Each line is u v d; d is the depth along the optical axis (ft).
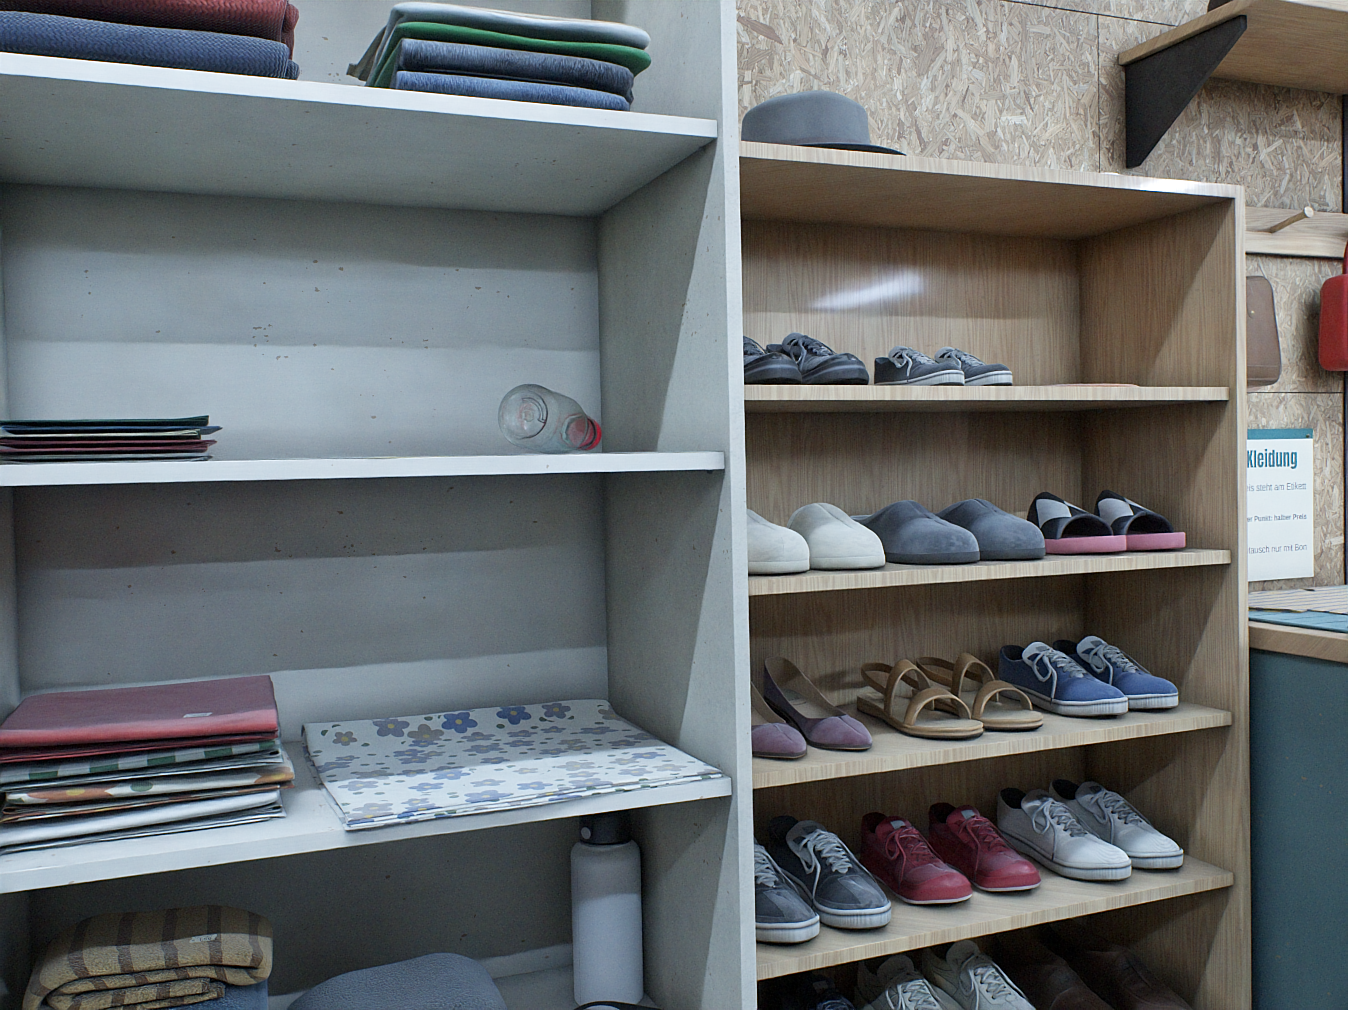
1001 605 6.259
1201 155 6.764
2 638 4.197
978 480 6.189
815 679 5.855
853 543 4.879
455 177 4.593
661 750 4.553
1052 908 5.174
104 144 4.033
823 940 4.878
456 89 3.881
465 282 5.174
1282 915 5.508
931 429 6.076
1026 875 5.276
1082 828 6.011
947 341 6.101
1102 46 6.487
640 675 5.042
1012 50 6.268
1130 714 5.539
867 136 5.065
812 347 5.185
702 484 4.354
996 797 6.272
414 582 5.118
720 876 4.319
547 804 3.942
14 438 3.746
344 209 4.979
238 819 3.762
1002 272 6.218
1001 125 6.252
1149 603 6.004
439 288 5.133
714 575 4.280
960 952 5.737
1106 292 6.214
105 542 4.668
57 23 3.421
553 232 5.316
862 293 5.909
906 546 5.155
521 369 5.274
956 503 5.594
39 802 3.563
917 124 6.061
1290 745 5.437
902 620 6.034
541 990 5.147
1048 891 5.373
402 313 5.076
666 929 4.853
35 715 3.964
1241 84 6.864
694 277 4.359
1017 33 6.278
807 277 5.794
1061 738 5.173
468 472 3.821
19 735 3.514
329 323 4.966
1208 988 5.730
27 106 3.607
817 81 5.844
